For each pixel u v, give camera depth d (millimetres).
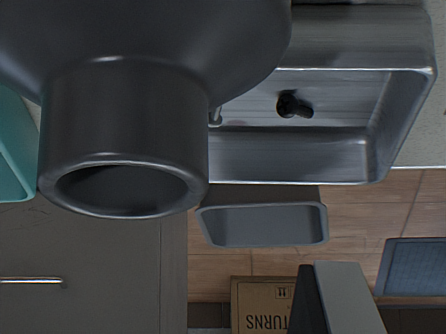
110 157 194
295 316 145
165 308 1595
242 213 2033
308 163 351
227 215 2039
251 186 1831
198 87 208
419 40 277
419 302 3274
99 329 1494
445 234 2701
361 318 134
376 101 330
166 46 201
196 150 201
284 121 347
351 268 142
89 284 1527
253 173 351
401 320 3288
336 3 287
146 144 194
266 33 210
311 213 1992
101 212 221
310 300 138
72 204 218
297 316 144
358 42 278
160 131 196
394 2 284
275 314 3052
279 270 3058
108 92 199
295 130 353
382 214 2597
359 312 135
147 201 220
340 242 2804
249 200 1818
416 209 2553
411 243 2765
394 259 2893
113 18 199
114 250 1544
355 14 282
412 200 2501
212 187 1851
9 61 218
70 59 206
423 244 2767
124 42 201
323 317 135
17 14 206
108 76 201
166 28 200
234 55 209
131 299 1505
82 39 202
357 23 281
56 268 1548
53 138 203
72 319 1508
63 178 216
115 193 223
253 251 2914
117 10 198
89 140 196
